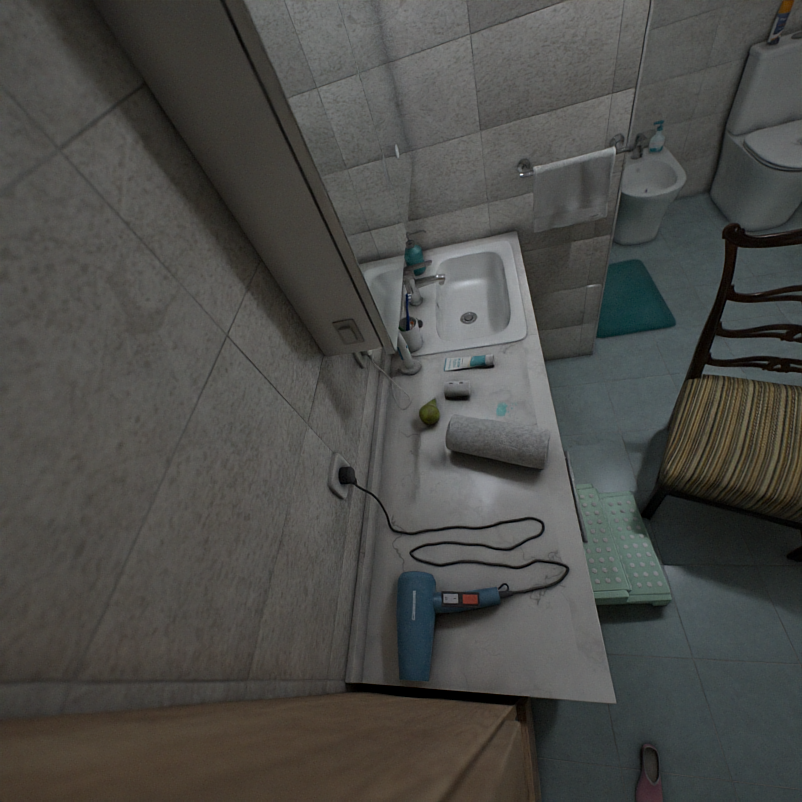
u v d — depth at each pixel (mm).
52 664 306
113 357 384
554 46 1098
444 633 816
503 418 1075
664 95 2211
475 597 793
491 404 1112
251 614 531
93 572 343
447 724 404
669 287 2249
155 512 408
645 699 1289
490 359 1168
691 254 2348
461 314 1535
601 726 1280
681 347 2004
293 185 549
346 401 941
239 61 439
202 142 510
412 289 1386
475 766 239
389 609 873
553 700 1350
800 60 1936
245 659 510
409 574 827
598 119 1235
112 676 348
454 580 870
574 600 787
